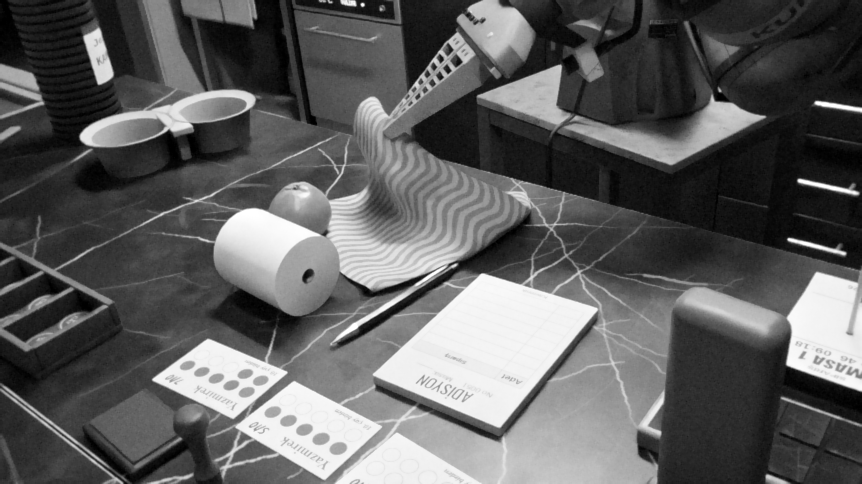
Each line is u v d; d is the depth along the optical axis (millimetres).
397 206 756
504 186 825
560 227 745
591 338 602
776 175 1423
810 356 541
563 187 2247
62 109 985
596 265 686
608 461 497
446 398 544
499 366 569
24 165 968
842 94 1674
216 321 659
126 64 3785
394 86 2504
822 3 810
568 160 2194
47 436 557
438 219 709
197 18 2918
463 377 561
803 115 1353
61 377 612
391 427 537
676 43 1270
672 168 1161
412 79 2426
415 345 597
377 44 2469
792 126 1364
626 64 1269
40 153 997
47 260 767
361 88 2603
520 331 601
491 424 521
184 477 514
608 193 1771
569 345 587
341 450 522
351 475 503
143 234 797
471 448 515
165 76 3128
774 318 328
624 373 566
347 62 2590
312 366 599
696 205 2007
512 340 593
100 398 587
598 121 1311
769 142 1817
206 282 711
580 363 578
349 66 2592
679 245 703
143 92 1166
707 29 820
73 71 966
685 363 351
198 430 472
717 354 337
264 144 968
